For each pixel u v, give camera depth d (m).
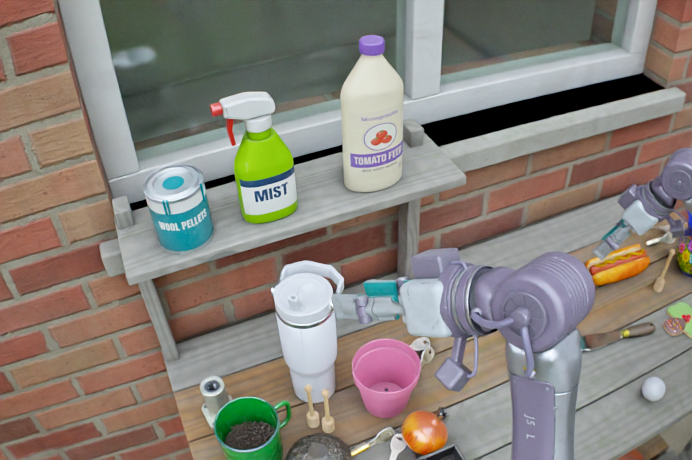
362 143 0.921
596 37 1.516
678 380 1.075
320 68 2.504
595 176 1.431
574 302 0.495
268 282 1.212
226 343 1.187
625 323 1.187
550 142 1.241
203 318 1.200
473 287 0.551
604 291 1.254
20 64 0.773
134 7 2.204
